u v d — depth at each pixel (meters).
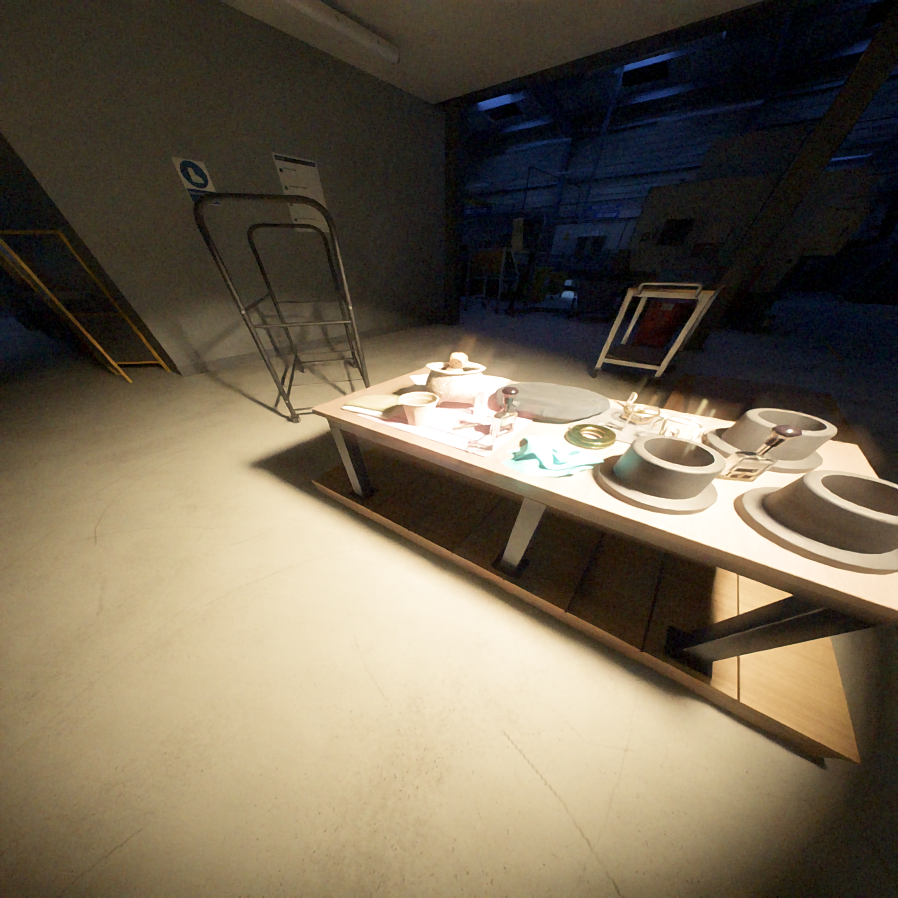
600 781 0.589
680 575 0.867
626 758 0.616
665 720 0.666
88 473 1.474
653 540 0.513
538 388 0.830
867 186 3.133
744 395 1.788
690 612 0.776
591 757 0.618
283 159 2.487
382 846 0.526
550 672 0.745
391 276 3.832
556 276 7.074
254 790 0.584
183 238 2.281
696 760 0.612
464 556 0.930
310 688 0.722
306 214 2.800
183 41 1.863
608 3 1.941
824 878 0.495
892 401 2.103
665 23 2.113
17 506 1.278
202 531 1.148
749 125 7.519
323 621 0.857
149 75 1.832
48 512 1.245
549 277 6.861
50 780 0.598
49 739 0.649
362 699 0.703
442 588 0.939
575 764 0.609
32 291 2.495
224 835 0.538
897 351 3.189
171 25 1.805
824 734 0.576
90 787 0.589
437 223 3.961
